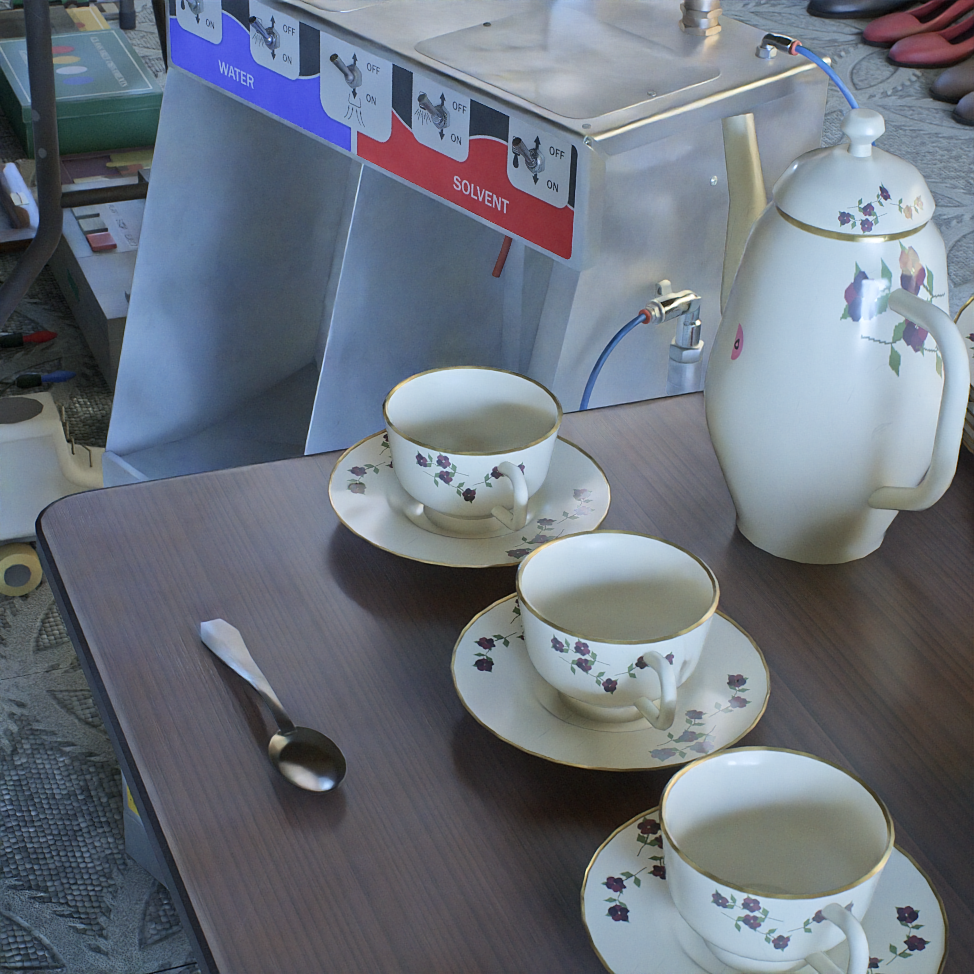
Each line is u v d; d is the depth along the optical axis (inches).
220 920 36.01
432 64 58.44
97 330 109.47
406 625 43.16
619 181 56.16
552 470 46.98
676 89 57.52
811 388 42.69
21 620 92.88
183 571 44.44
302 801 38.60
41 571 94.11
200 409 74.20
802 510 44.30
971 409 47.74
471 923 36.17
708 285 60.52
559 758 38.68
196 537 45.50
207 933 35.75
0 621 92.76
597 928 35.12
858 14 158.44
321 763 39.35
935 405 43.58
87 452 94.73
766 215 43.25
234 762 39.43
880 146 139.08
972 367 48.29
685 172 57.82
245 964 35.19
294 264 74.39
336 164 73.82
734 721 39.79
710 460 48.86
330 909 36.32
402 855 37.51
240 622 43.04
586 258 56.46
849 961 32.87
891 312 42.16
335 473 46.39
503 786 39.14
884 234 41.75
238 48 64.33
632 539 41.37
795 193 42.26
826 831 36.12
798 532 44.91
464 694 40.13
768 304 42.76
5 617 93.02
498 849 37.72
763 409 43.29
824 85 60.36
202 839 37.66
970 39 150.81
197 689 41.18
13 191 126.66
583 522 45.20
